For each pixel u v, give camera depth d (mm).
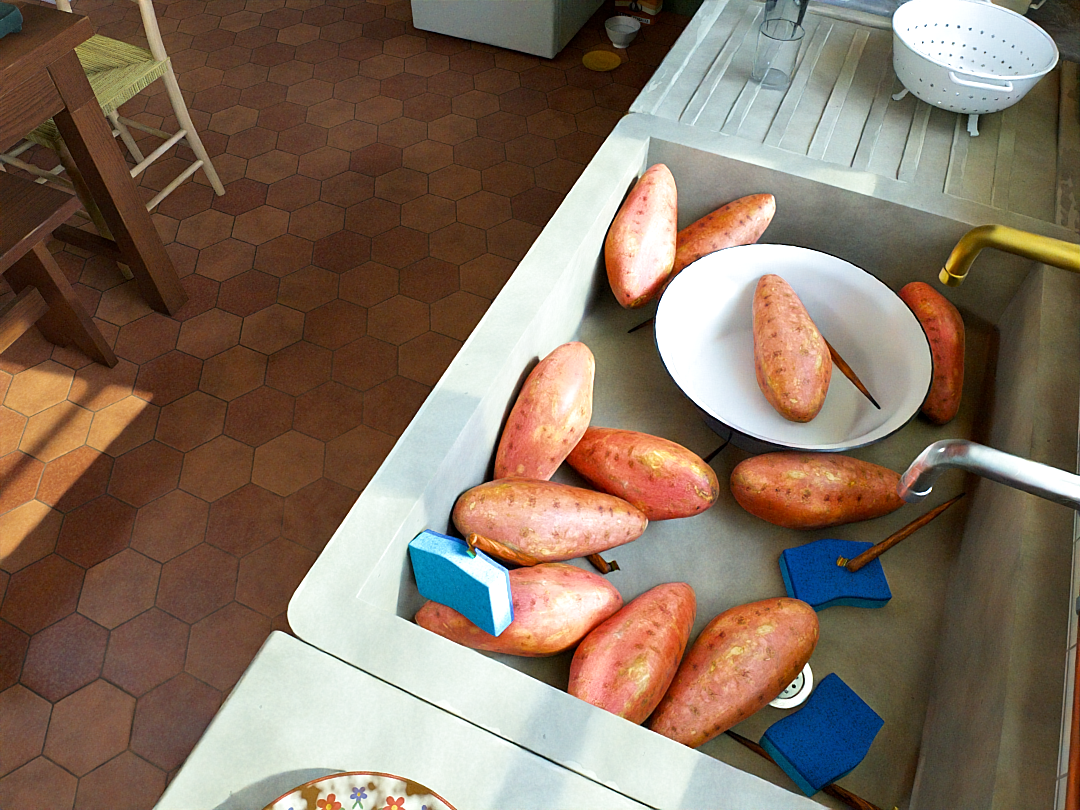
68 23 1469
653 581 841
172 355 1959
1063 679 614
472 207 2305
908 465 929
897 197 982
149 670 1479
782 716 754
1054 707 600
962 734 663
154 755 1384
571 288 953
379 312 2048
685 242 1037
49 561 1614
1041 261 687
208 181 2386
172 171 2419
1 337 1726
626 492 836
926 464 567
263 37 2921
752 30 1260
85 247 2009
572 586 759
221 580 1593
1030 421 778
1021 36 1083
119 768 1369
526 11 2634
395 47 2866
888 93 1144
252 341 1987
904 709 757
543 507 789
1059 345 832
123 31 2969
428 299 2077
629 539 822
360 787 537
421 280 2120
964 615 769
